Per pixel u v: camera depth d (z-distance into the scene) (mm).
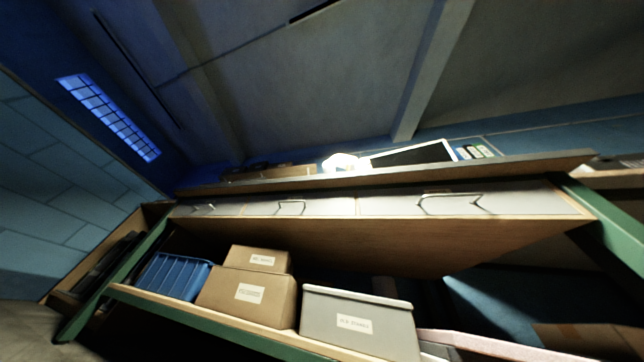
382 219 433
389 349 297
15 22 1452
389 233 485
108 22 1633
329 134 2143
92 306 532
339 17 1311
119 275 598
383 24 1296
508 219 343
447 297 791
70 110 1774
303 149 2373
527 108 1540
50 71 1640
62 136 900
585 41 1176
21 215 790
